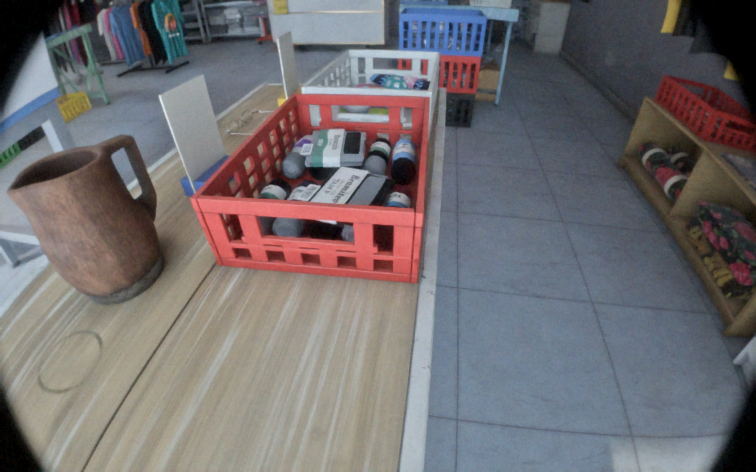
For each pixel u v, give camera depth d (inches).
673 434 30.42
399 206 18.95
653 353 37.67
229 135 31.31
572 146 78.74
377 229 18.06
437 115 34.03
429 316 15.59
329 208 14.70
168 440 11.51
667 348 38.03
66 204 12.54
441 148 28.32
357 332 15.03
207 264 18.41
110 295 15.62
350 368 13.75
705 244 44.59
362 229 15.26
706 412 31.54
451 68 77.99
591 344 39.10
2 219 61.32
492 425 32.69
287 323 15.43
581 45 131.19
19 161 83.09
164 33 131.69
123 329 15.16
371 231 15.27
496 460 30.22
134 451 11.13
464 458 30.50
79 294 16.77
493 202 61.27
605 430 31.56
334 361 13.99
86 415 12.00
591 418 32.59
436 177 24.82
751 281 36.27
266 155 22.21
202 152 22.96
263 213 15.38
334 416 12.32
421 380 13.30
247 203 15.12
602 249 51.55
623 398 33.89
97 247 13.94
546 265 49.15
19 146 88.88
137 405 12.44
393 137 27.41
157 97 114.69
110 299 15.84
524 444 31.16
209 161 23.81
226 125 33.21
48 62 26.63
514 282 46.80
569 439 31.21
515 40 179.15
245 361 14.01
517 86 113.91
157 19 125.89
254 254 17.28
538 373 36.67
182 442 11.49
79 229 13.23
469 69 77.42
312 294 16.70
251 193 20.65
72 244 13.32
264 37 179.78
